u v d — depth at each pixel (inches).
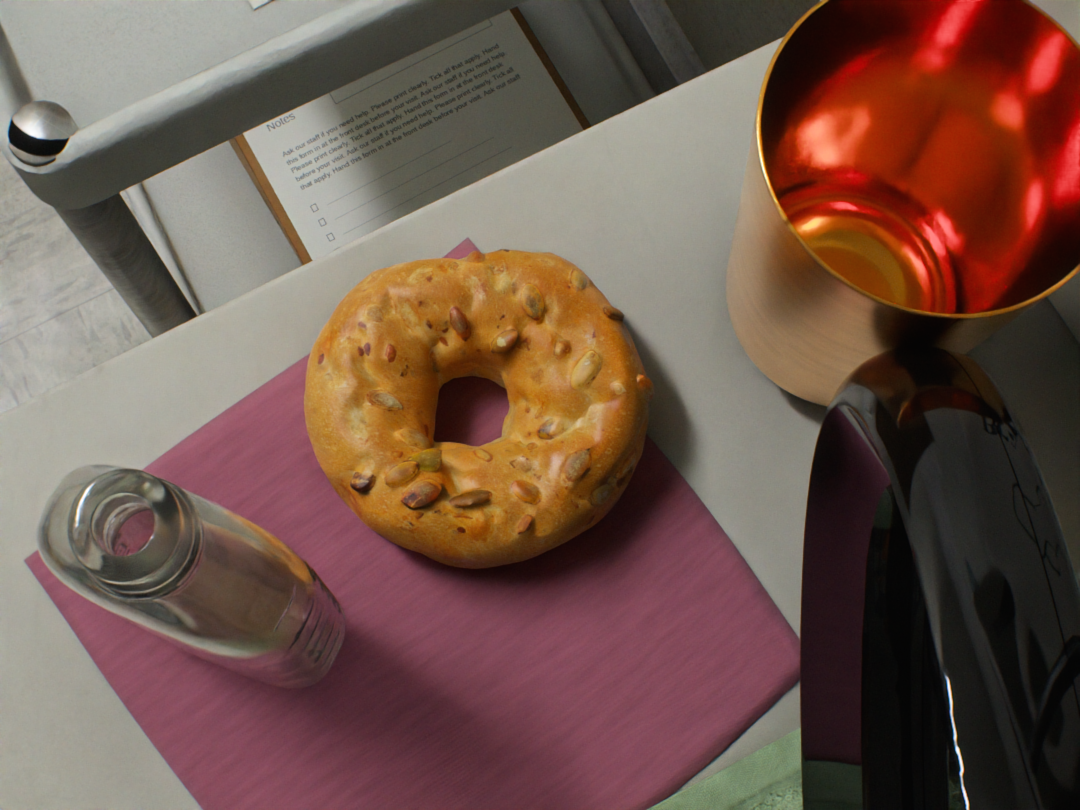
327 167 43.67
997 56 13.56
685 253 16.97
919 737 13.65
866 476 12.90
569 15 51.10
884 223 16.81
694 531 16.21
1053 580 10.38
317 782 15.56
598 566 16.12
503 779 15.59
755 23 44.44
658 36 51.53
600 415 15.44
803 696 14.79
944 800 13.70
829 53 13.75
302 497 16.26
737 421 16.52
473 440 16.43
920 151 15.52
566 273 15.88
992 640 10.08
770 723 15.76
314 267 16.90
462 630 15.95
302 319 16.75
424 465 15.24
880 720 13.69
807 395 15.81
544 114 44.11
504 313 15.63
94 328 53.62
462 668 15.85
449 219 17.04
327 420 15.42
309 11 22.84
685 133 17.31
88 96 22.49
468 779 15.59
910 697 13.62
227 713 15.72
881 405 11.83
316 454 15.74
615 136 17.29
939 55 13.95
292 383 16.56
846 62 14.07
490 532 15.24
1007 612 10.18
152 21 22.79
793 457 16.43
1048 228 13.85
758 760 15.51
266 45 21.84
